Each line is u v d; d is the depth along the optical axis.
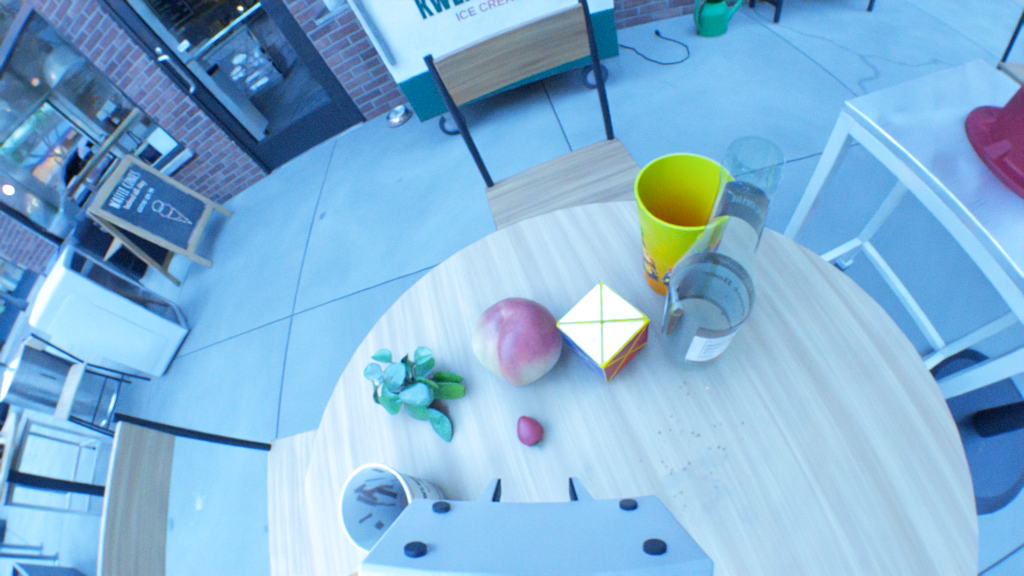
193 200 2.119
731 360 0.299
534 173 0.888
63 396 1.332
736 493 0.245
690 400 0.294
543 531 0.088
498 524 0.093
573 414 0.320
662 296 0.349
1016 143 0.221
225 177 2.392
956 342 0.543
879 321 0.264
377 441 0.360
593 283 0.379
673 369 0.312
